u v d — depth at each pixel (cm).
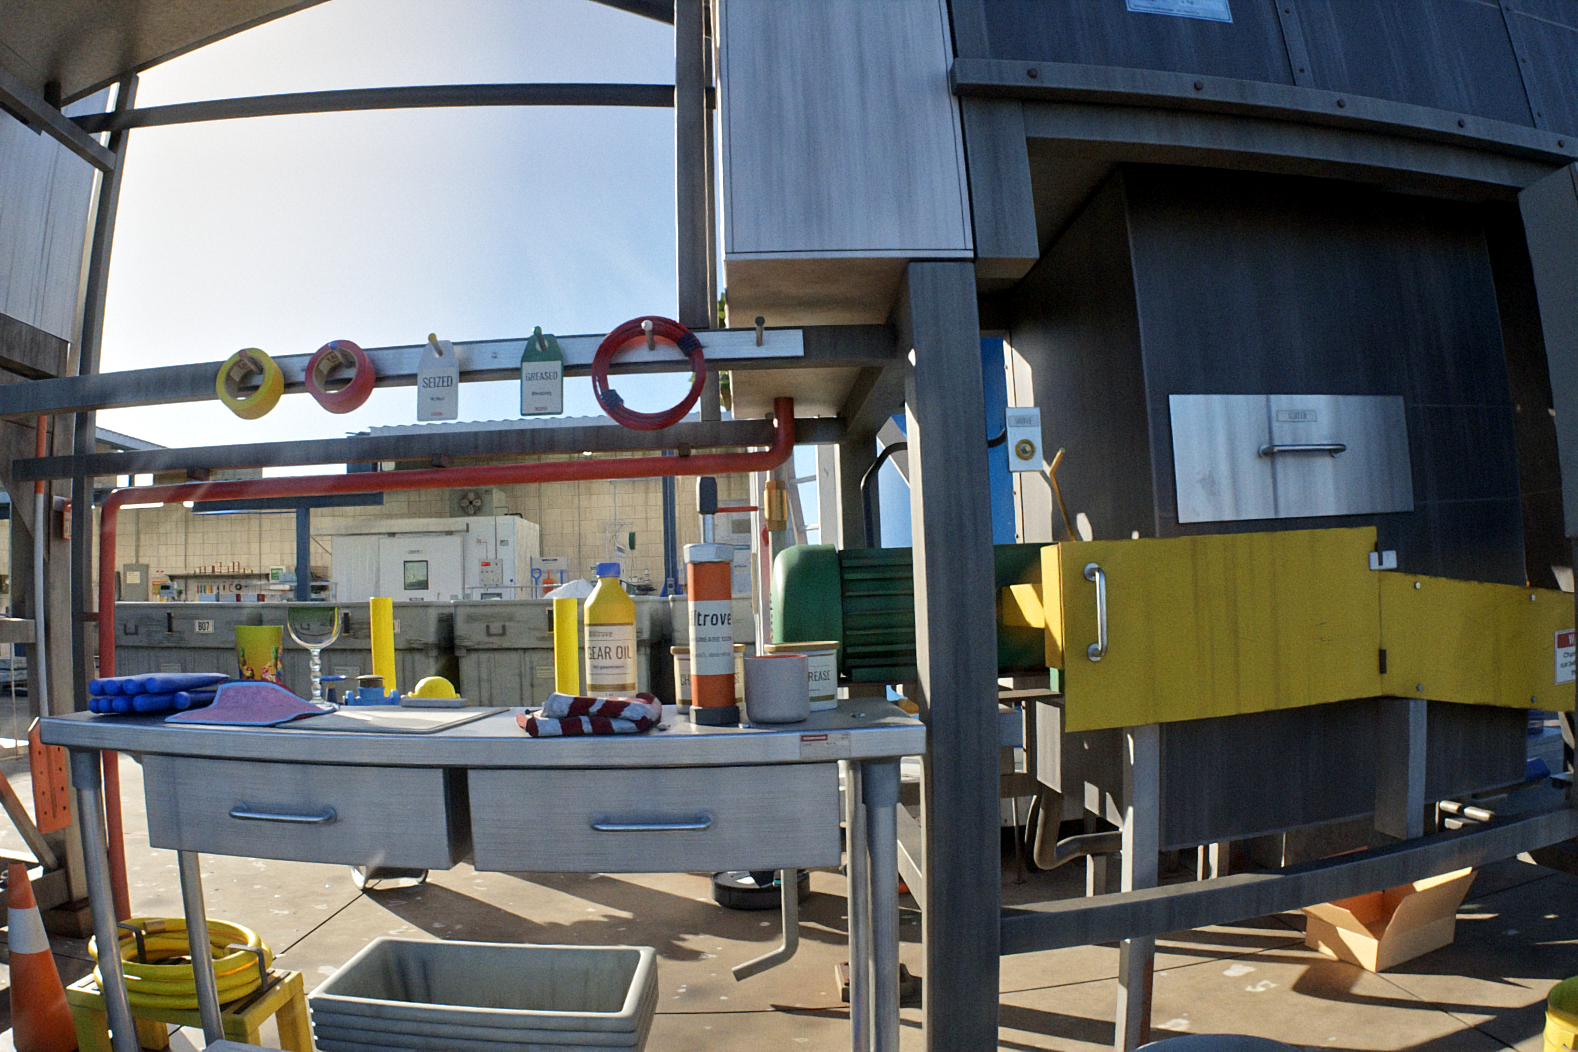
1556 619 156.6
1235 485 175.4
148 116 247.0
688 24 173.6
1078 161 184.8
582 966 201.6
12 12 210.2
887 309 175.4
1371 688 154.3
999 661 218.9
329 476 245.7
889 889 121.7
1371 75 153.6
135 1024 202.7
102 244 255.7
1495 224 224.8
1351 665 154.6
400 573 1467.4
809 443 255.3
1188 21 153.3
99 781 122.1
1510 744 172.8
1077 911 141.5
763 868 121.3
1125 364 187.1
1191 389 177.9
